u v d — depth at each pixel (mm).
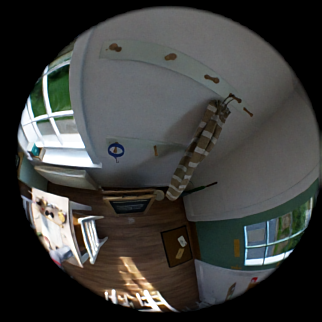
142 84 293
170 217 1463
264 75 180
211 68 244
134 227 1168
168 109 426
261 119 511
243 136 714
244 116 495
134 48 142
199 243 1159
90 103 283
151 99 363
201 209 1290
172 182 714
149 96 348
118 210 908
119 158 721
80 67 109
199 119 508
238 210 743
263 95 309
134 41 115
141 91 319
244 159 791
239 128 609
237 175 856
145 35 107
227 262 581
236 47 112
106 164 762
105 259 641
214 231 985
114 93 292
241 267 349
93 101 282
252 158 706
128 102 350
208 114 417
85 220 442
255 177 659
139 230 1165
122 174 1009
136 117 433
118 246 886
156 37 122
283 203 321
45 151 397
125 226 1115
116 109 362
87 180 738
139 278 617
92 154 555
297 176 230
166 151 753
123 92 301
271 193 470
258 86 266
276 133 448
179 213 1558
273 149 493
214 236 957
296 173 245
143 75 259
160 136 591
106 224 1002
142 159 798
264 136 575
